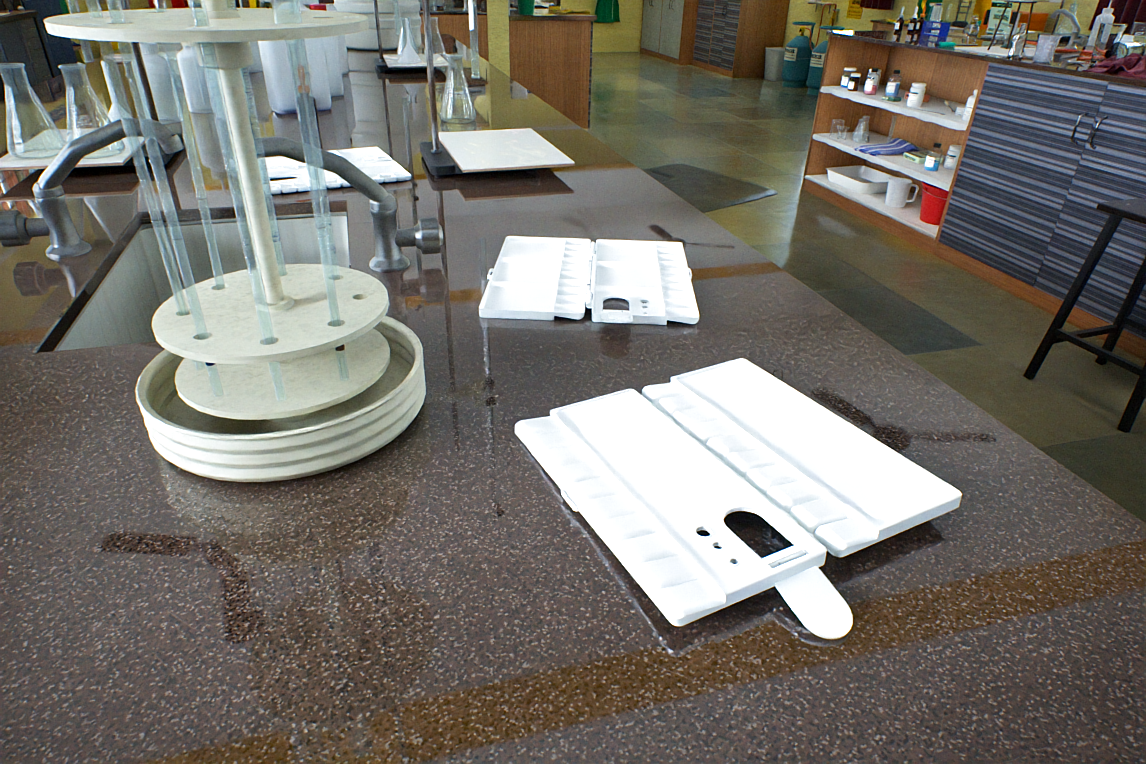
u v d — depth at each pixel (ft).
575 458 1.832
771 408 2.024
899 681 1.319
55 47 22.390
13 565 1.531
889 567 1.567
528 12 17.048
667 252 3.178
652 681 1.310
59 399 2.095
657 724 1.237
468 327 2.543
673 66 31.898
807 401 2.049
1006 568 1.570
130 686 1.285
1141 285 8.001
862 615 1.450
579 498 1.684
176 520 1.659
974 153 10.738
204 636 1.380
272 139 2.676
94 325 2.887
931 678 1.326
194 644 1.364
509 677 1.312
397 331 2.200
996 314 9.812
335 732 1.215
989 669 1.345
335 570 1.532
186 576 1.511
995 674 1.336
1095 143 8.971
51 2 22.529
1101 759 1.197
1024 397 7.940
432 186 4.083
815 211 13.728
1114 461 6.941
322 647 1.362
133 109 5.876
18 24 19.608
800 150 18.133
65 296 2.712
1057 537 1.658
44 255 3.068
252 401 1.796
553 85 17.861
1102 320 9.163
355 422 1.779
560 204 3.826
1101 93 8.828
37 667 1.316
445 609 1.446
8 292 2.735
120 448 1.894
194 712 1.243
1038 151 9.730
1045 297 9.899
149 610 1.432
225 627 1.399
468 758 1.179
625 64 32.234
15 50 19.838
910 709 1.270
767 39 28.710
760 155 17.602
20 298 2.690
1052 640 1.405
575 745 1.201
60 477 1.787
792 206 13.984
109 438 1.932
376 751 1.187
